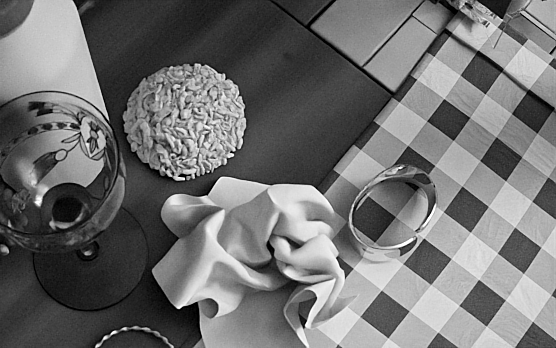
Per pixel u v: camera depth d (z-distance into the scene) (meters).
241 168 0.699
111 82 0.721
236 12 0.746
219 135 0.692
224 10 0.746
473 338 0.658
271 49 0.735
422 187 0.681
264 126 0.712
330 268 0.636
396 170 0.680
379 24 0.746
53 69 0.533
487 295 0.670
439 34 0.744
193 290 0.622
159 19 0.741
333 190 0.694
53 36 0.530
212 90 0.699
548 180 0.702
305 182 0.697
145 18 0.741
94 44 0.732
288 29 0.742
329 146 0.708
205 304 0.641
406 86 0.725
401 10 0.751
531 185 0.701
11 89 0.526
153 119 0.688
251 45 0.736
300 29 0.742
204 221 0.648
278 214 0.635
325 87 0.725
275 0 0.751
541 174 0.704
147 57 0.729
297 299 0.619
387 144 0.708
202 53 0.732
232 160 0.701
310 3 0.751
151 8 0.745
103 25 0.738
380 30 0.744
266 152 0.704
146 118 0.691
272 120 0.714
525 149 0.711
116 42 0.733
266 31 0.740
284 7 0.749
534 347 0.657
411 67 0.733
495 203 0.695
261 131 0.710
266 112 0.716
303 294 0.617
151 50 0.732
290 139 0.709
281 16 0.746
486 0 0.655
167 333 0.655
